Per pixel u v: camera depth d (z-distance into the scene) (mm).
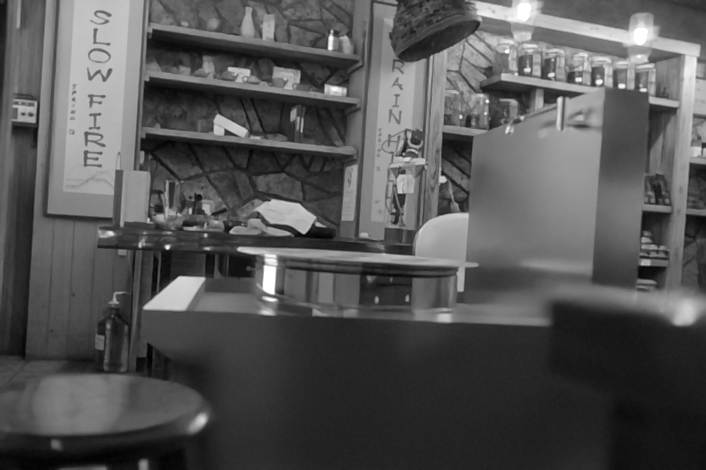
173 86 4072
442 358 1098
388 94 4265
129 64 3758
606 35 4764
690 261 5505
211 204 4192
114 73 3734
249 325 1044
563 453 1138
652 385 201
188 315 1028
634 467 227
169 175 4133
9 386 834
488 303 1593
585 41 4873
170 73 3868
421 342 1092
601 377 222
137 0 3762
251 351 1045
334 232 3268
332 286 1260
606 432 1151
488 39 4822
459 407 1105
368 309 1257
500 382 1116
